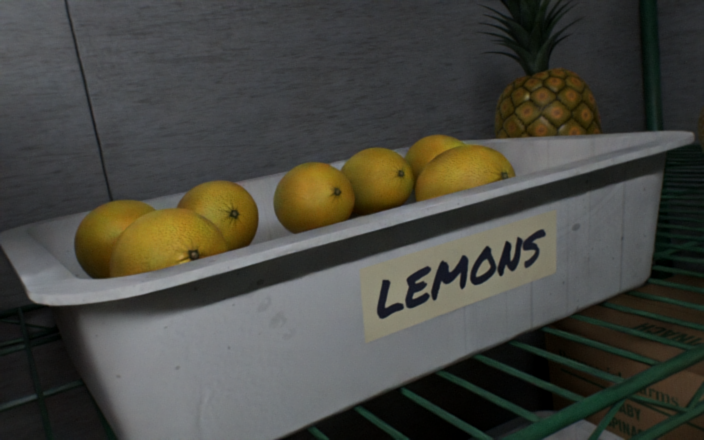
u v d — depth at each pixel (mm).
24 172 668
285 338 298
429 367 351
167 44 726
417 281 334
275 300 291
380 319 325
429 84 903
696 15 1029
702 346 348
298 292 297
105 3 693
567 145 513
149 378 271
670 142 402
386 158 515
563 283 397
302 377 307
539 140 537
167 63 728
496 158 413
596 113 733
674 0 1054
